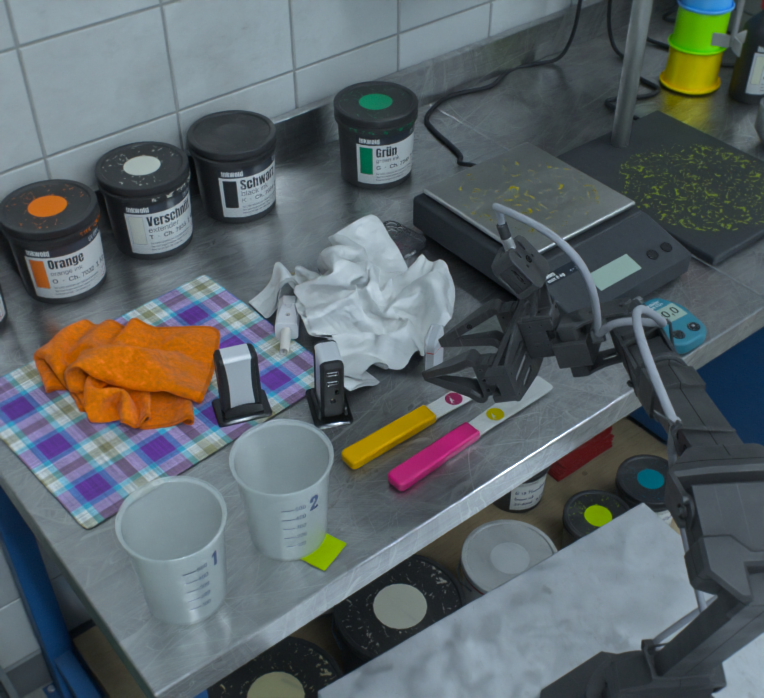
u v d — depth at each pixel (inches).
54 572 71.26
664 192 59.86
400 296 51.61
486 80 71.53
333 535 42.12
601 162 62.38
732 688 43.59
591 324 39.98
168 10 54.47
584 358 39.50
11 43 50.14
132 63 54.76
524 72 72.43
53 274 52.10
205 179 57.46
